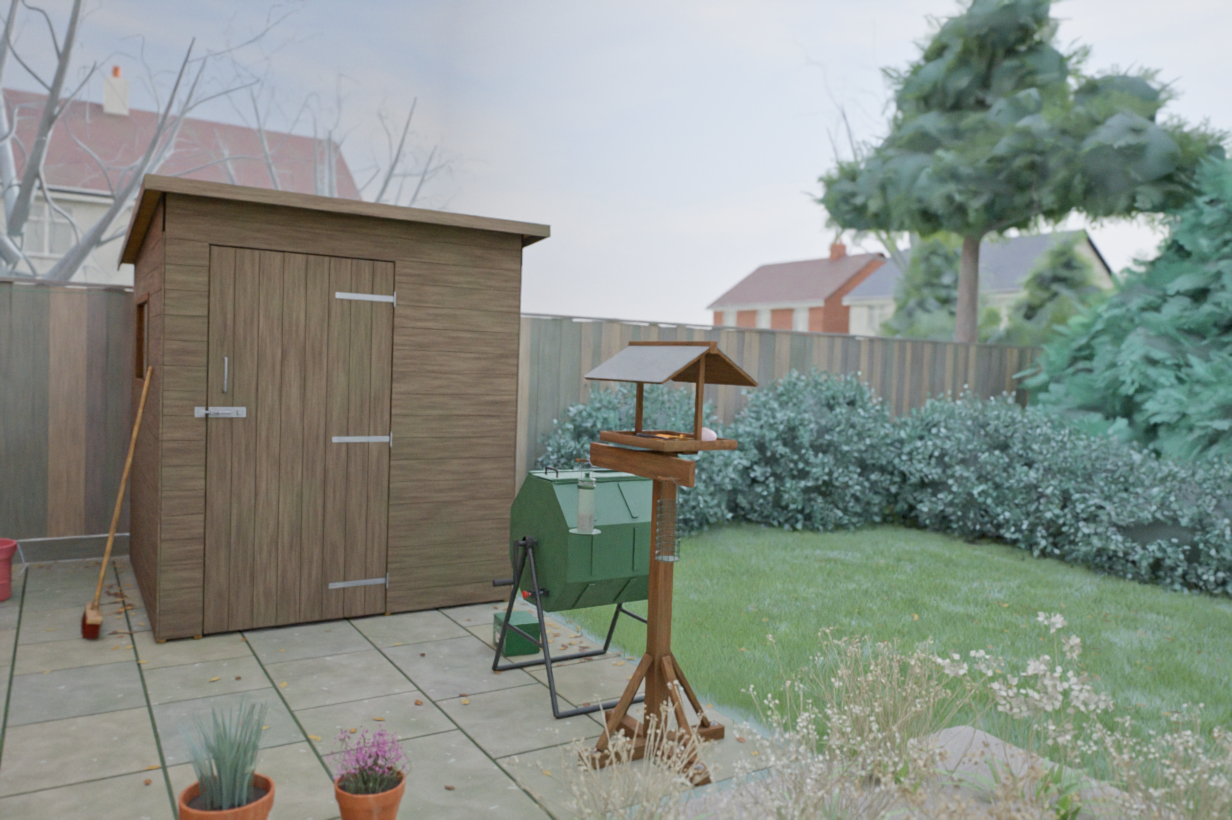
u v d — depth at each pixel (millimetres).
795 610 5181
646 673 3254
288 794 2848
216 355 4298
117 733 3247
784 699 3764
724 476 7318
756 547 6929
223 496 4349
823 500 7674
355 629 4579
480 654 4261
